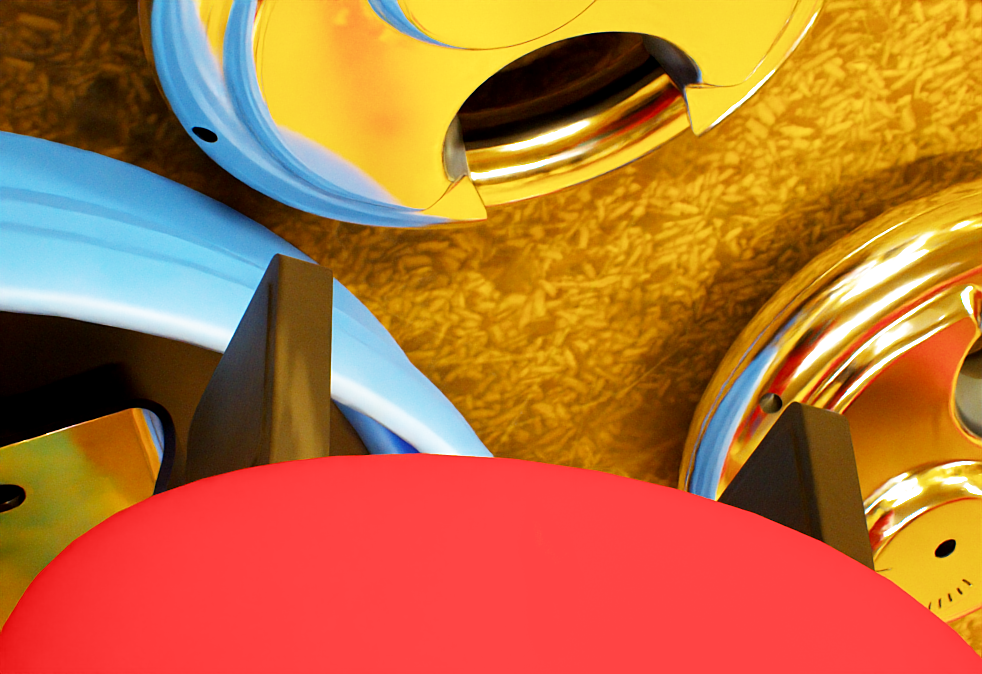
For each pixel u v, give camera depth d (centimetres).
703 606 14.4
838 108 27.7
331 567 14.1
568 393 29.7
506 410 29.6
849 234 28.1
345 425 28.6
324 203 24.4
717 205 28.2
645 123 25.0
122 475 26.9
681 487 29.2
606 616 14.0
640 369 29.8
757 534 15.2
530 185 25.2
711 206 28.2
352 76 22.6
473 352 28.7
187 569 14.3
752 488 18.9
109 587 14.4
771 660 14.3
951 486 29.3
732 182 28.0
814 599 14.9
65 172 24.0
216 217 25.1
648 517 14.9
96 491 27.0
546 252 27.9
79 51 24.0
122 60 24.3
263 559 14.2
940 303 27.8
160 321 22.1
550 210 27.5
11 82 24.0
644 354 29.6
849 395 27.9
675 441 30.9
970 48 27.7
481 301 28.2
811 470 18.1
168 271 22.6
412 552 14.2
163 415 26.0
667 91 24.9
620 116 25.0
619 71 25.1
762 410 28.0
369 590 13.9
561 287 28.4
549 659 13.7
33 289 21.5
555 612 14.0
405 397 24.3
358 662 13.6
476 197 24.9
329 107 22.9
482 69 23.1
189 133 23.4
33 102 24.3
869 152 28.4
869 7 26.8
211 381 18.3
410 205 24.4
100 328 26.3
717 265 28.9
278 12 21.7
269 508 14.5
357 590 13.9
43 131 24.6
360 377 23.7
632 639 14.0
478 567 14.1
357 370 23.8
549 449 30.3
